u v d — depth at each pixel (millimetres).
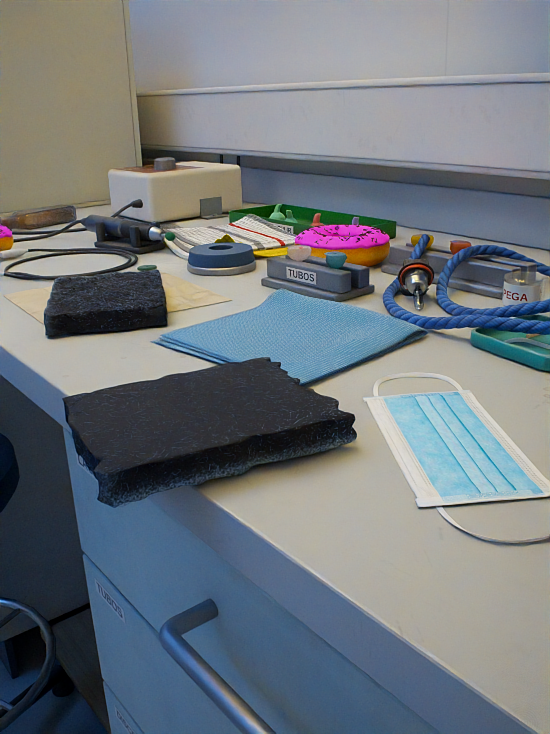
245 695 394
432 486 337
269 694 371
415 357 504
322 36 1043
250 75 1195
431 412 413
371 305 630
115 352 532
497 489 330
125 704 583
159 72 1416
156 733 538
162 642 372
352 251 741
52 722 1309
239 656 388
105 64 1222
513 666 230
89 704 1243
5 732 1288
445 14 870
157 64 1415
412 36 917
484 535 300
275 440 354
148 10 1393
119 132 1271
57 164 1217
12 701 1256
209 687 340
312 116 1029
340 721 321
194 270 757
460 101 827
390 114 915
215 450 341
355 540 299
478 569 278
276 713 370
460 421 401
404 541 298
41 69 1158
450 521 308
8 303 672
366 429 398
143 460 328
